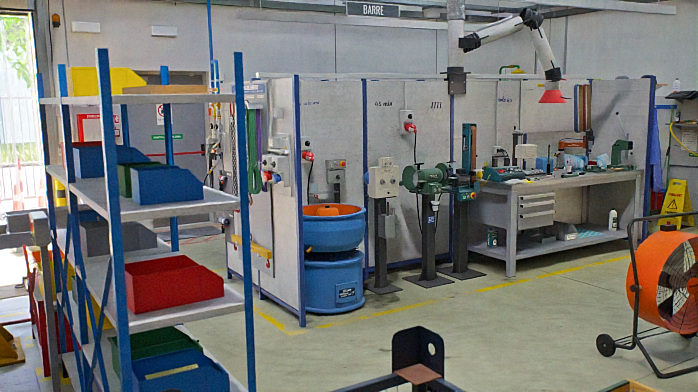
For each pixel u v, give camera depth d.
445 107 6.248
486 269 6.286
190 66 8.380
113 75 3.143
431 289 5.663
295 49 9.149
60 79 2.888
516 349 4.303
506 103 6.676
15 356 4.241
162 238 7.915
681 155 8.869
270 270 5.143
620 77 7.133
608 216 7.315
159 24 8.106
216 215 8.823
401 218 6.128
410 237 6.216
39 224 3.400
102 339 3.142
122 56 7.919
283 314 5.070
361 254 5.232
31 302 4.437
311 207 5.421
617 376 3.875
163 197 2.328
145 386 2.347
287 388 3.777
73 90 3.051
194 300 2.430
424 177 5.668
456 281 5.895
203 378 2.465
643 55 9.217
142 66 8.059
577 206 7.485
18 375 3.834
